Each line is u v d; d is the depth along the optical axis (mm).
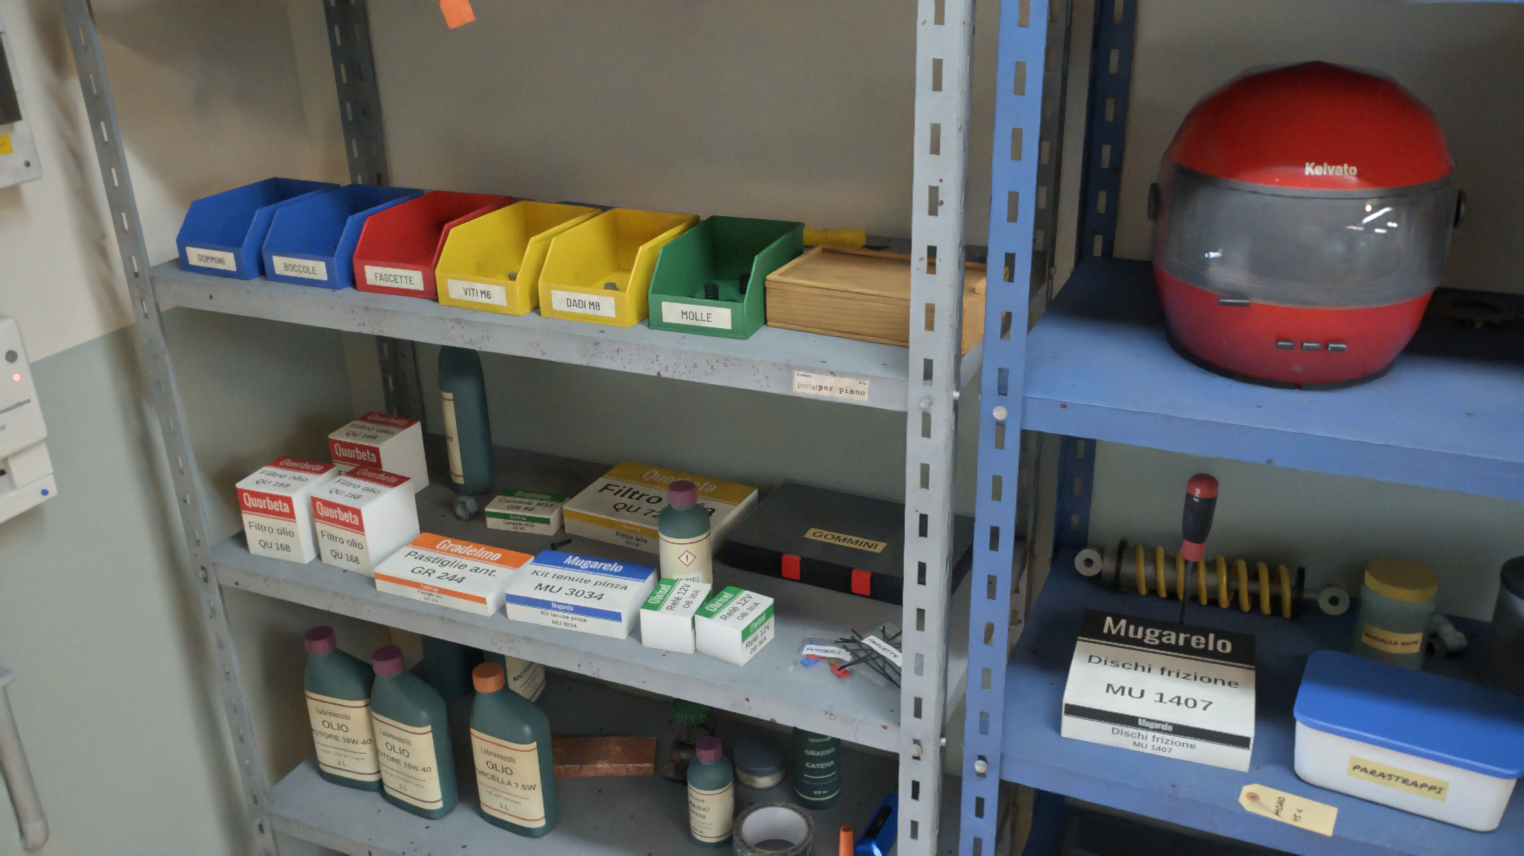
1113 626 1397
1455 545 1462
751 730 1967
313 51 1847
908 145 1543
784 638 1473
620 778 1874
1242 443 1064
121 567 1714
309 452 2007
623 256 1472
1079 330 1268
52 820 1674
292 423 1965
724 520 1657
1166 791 1222
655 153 1685
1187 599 1440
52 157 1538
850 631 1483
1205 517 1377
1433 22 1279
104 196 1610
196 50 1706
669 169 1686
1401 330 1097
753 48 1576
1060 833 1661
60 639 1644
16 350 1448
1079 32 1416
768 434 1780
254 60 1797
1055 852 1631
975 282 1268
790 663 1428
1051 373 1169
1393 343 1098
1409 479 1021
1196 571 1492
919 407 1167
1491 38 1265
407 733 1749
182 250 1520
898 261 1338
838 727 1353
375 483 1639
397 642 2258
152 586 1766
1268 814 1189
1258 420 1064
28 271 1531
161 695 1808
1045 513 1654
